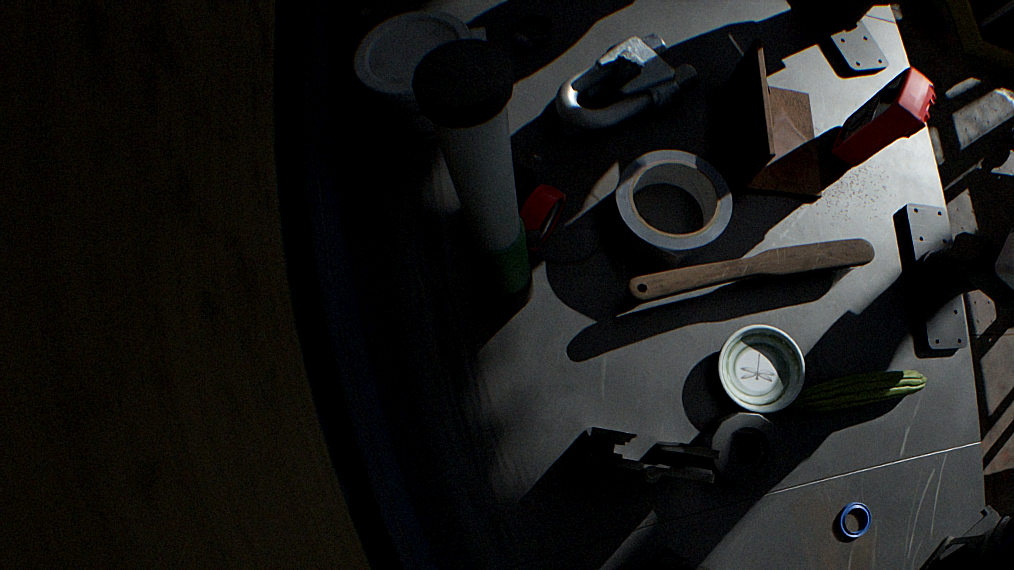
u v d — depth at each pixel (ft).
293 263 1.048
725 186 1.260
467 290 1.197
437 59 0.316
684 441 1.607
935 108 4.341
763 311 1.576
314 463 0.673
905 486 2.013
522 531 1.478
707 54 1.181
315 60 0.608
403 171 0.984
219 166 0.341
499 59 0.345
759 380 1.617
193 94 0.236
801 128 1.377
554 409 1.413
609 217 1.287
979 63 4.314
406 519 1.215
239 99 0.337
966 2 3.613
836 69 1.353
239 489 0.448
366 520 1.456
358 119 0.851
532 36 0.951
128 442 0.254
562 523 1.523
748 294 1.538
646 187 1.295
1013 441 6.177
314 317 1.175
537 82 1.031
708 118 1.277
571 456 1.476
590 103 1.123
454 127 0.390
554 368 1.376
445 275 1.155
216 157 0.328
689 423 1.596
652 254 1.312
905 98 1.093
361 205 0.969
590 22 0.996
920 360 1.874
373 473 1.087
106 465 0.225
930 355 1.887
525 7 0.891
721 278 1.370
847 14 1.170
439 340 1.210
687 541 1.711
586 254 1.301
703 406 1.597
